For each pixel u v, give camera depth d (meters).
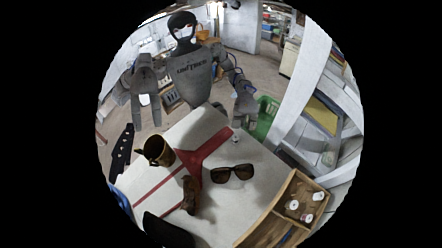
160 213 0.280
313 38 0.122
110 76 2.080
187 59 0.388
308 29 0.115
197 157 0.415
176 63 0.377
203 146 0.439
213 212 0.305
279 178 0.363
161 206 0.298
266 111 1.523
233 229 0.269
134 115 0.201
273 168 0.386
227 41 3.147
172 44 1.276
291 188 0.273
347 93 0.149
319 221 0.206
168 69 0.381
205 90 0.560
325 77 0.181
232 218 0.293
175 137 0.466
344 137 0.396
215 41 1.447
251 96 0.386
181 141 0.455
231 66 0.521
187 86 0.476
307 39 0.134
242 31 2.511
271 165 0.392
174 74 0.404
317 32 0.104
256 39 2.468
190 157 0.415
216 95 1.877
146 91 0.223
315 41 0.124
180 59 0.376
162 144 0.384
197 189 0.331
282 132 0.372
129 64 2.501
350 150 0.298
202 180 0.369
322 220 0.195
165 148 0.312
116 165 1.129
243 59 2.708
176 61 0.373
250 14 1.903
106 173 0.995
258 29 2.225
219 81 2.108
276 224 0.216
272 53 3.121
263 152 0.423
